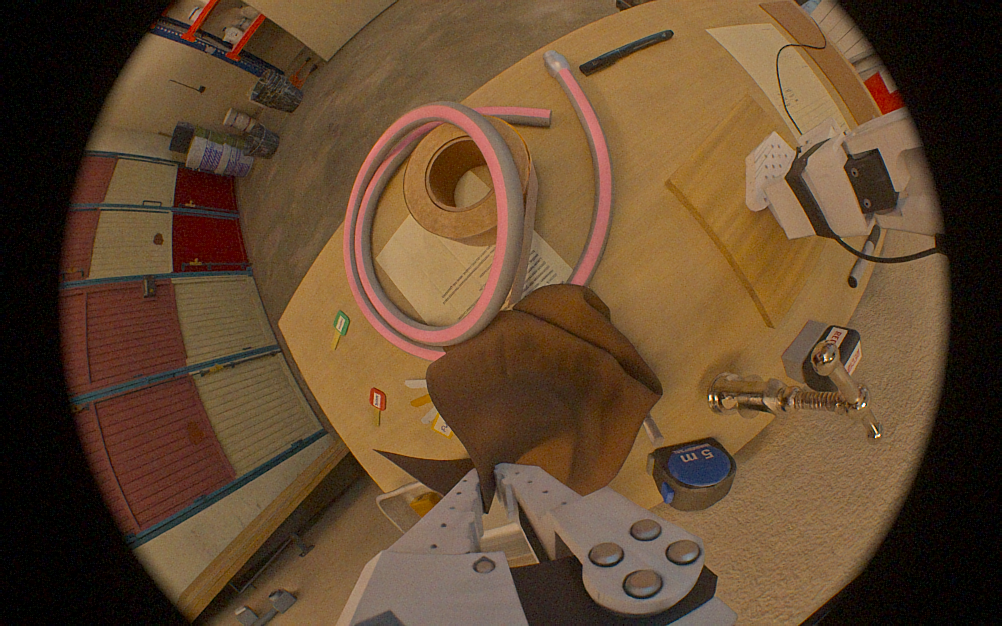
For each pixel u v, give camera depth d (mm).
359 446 275
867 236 99
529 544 63
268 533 452
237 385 1070
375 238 240
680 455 172
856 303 118
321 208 1328
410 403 247
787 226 111
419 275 231
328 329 266
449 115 146
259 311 1500
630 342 191
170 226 838
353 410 269
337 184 1286
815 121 108
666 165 175
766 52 110
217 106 1085
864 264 99
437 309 230
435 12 1051
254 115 1582
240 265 1498
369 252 235
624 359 192
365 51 1190
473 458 92
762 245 148
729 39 126
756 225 148
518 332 176
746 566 70
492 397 148
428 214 172
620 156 184
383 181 222
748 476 146
